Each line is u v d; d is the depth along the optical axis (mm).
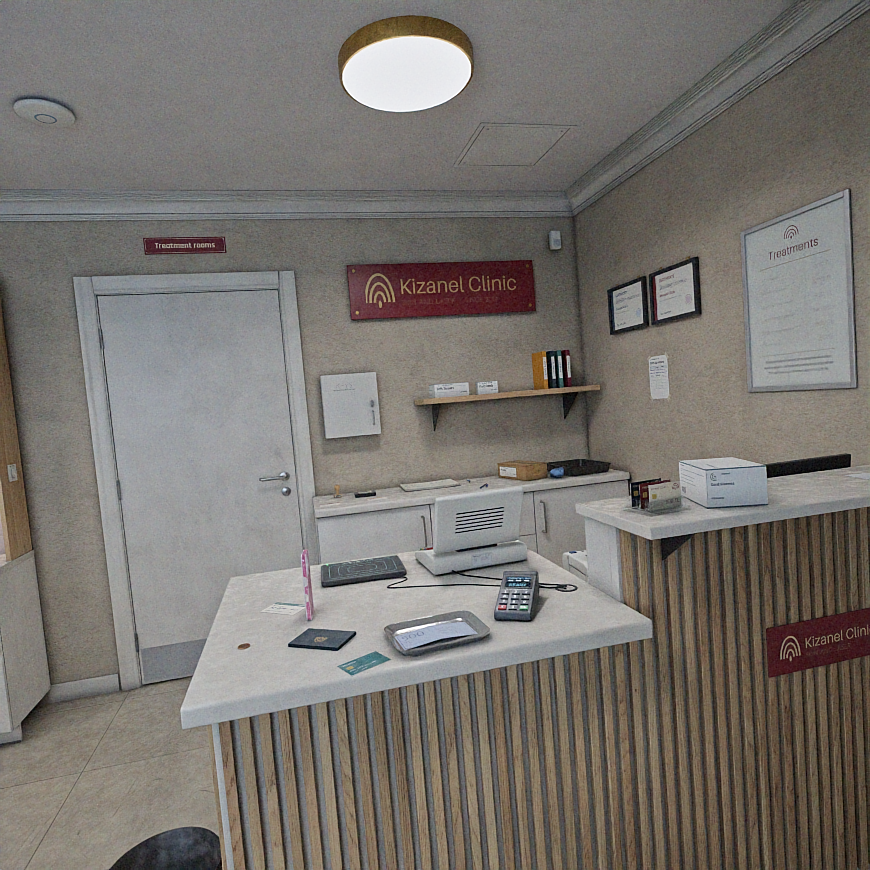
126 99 2061
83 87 1967
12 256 2831
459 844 1199
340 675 1034
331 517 2790
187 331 3025
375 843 1157
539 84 2190
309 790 1122
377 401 3177
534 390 3221
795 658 1374
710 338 2470
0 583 2552
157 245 2976
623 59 2068
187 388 3037
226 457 3096
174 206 2963
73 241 2889
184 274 2994
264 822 1119
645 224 2830
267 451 3144
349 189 3087
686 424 2674
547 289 3487
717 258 2387
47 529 2915
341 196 3112
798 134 1969
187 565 3072
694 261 2490
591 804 1284
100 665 2998
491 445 3445
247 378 3104
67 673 2963
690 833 1330
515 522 1625
